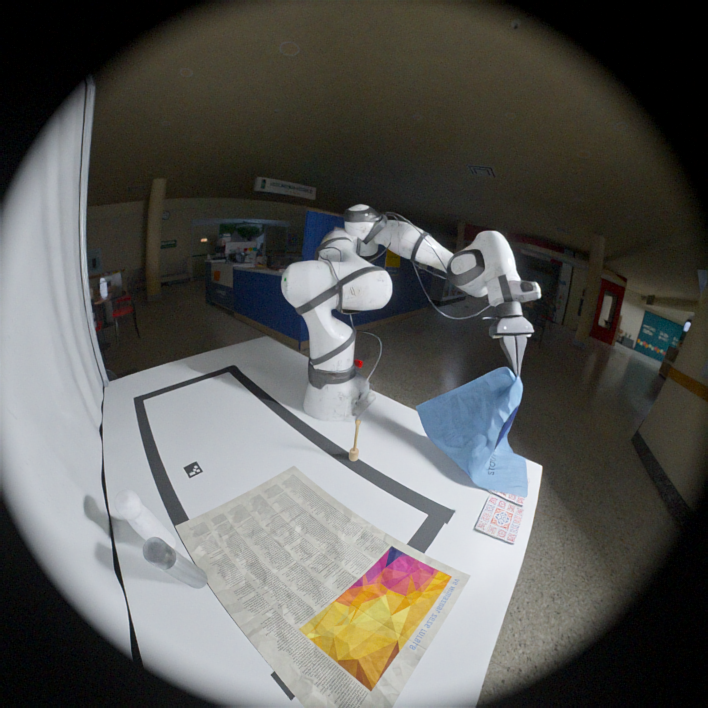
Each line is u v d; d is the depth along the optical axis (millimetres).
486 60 812
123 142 1624
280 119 2392
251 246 5331
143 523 174
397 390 2293
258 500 376
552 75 677
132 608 106
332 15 620
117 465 317
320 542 315
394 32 749
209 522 299
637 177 1128
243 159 3942
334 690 87
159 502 292
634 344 6946
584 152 1363
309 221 2393
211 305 4620
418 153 3509
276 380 794
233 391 699
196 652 94
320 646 139
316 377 603
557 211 3816
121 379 612
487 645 120
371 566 276
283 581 232
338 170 5189
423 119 2202
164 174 3541
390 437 594
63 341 259
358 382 670
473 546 296
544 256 7799
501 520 334
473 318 5707
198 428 520
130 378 634
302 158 4288
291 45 896
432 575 252
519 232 7903
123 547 175
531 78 804
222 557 243
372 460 517
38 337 161
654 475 785
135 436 418
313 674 102
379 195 7670
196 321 3602
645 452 1004
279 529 327
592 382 2737
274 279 2962
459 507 389
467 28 579
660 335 5587
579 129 1076
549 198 3352
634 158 932
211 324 3517
